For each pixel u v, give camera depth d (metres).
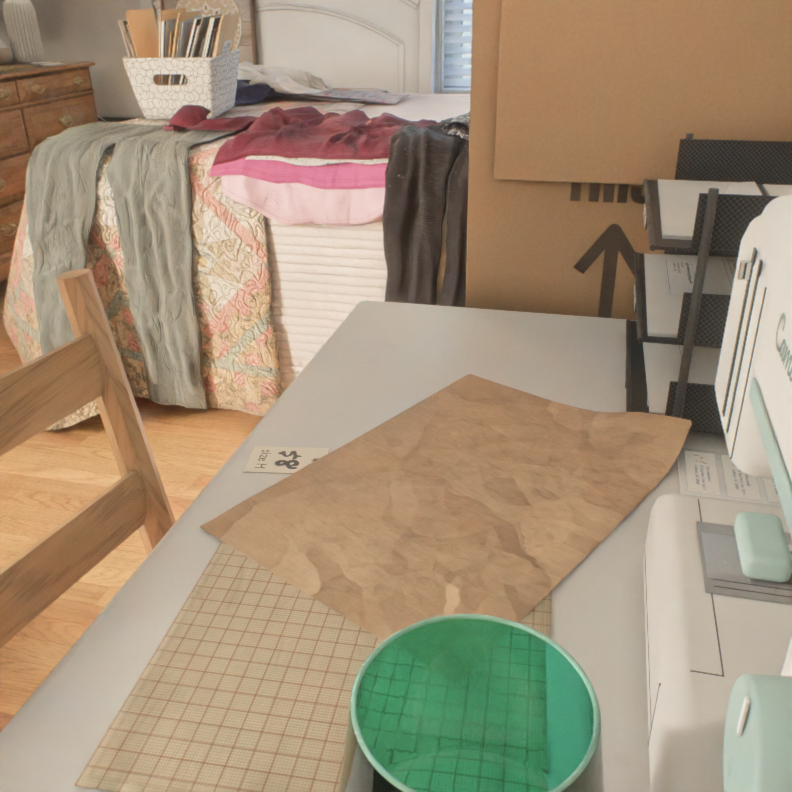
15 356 2.804
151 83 2.447
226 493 0.677
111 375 0.629
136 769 0.436
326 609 0.546
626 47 0.881
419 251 1.940
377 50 3.562
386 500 0.659
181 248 2.118
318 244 2.051
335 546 0.605
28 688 1.461
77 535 0.602
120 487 0.645
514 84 0.925
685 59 0.872
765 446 0.333
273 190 1.994
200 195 2.061
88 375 0.612
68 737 0.457
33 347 2.353
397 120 2.210
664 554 0.482
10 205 3.318
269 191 1.996
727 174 0.867
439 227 1.916
